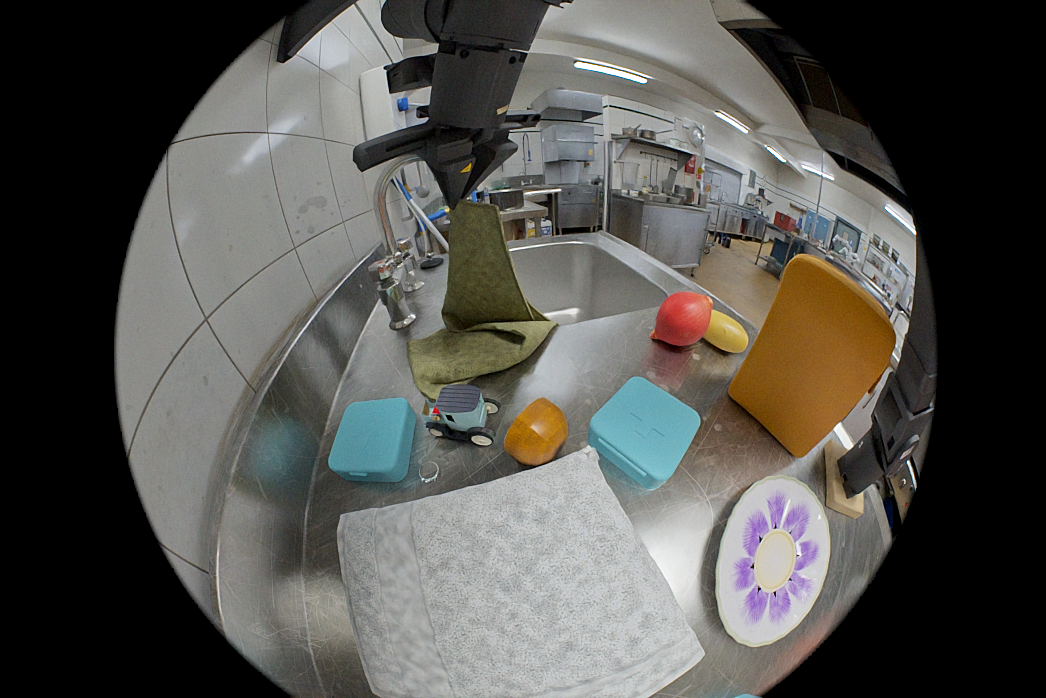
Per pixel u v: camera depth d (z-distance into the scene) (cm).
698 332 25.0
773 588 5.9
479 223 20.8
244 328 14.4
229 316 12.0
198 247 6.3
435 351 30.8
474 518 15.0
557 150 287.4
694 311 24.3
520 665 6.6
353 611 8.2
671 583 10.5
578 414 23.3
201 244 6.6
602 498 15.1
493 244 22.4
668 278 45.7
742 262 313.8
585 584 10.9
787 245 262.2
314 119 19.4
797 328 12.1
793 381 13.5
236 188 9.3
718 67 91.9
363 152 8.7
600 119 308.5
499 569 12.2
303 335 21.8
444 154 12.0
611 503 14.9
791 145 184.6
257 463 10.9
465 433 22.5
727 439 18.5
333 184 32.4
